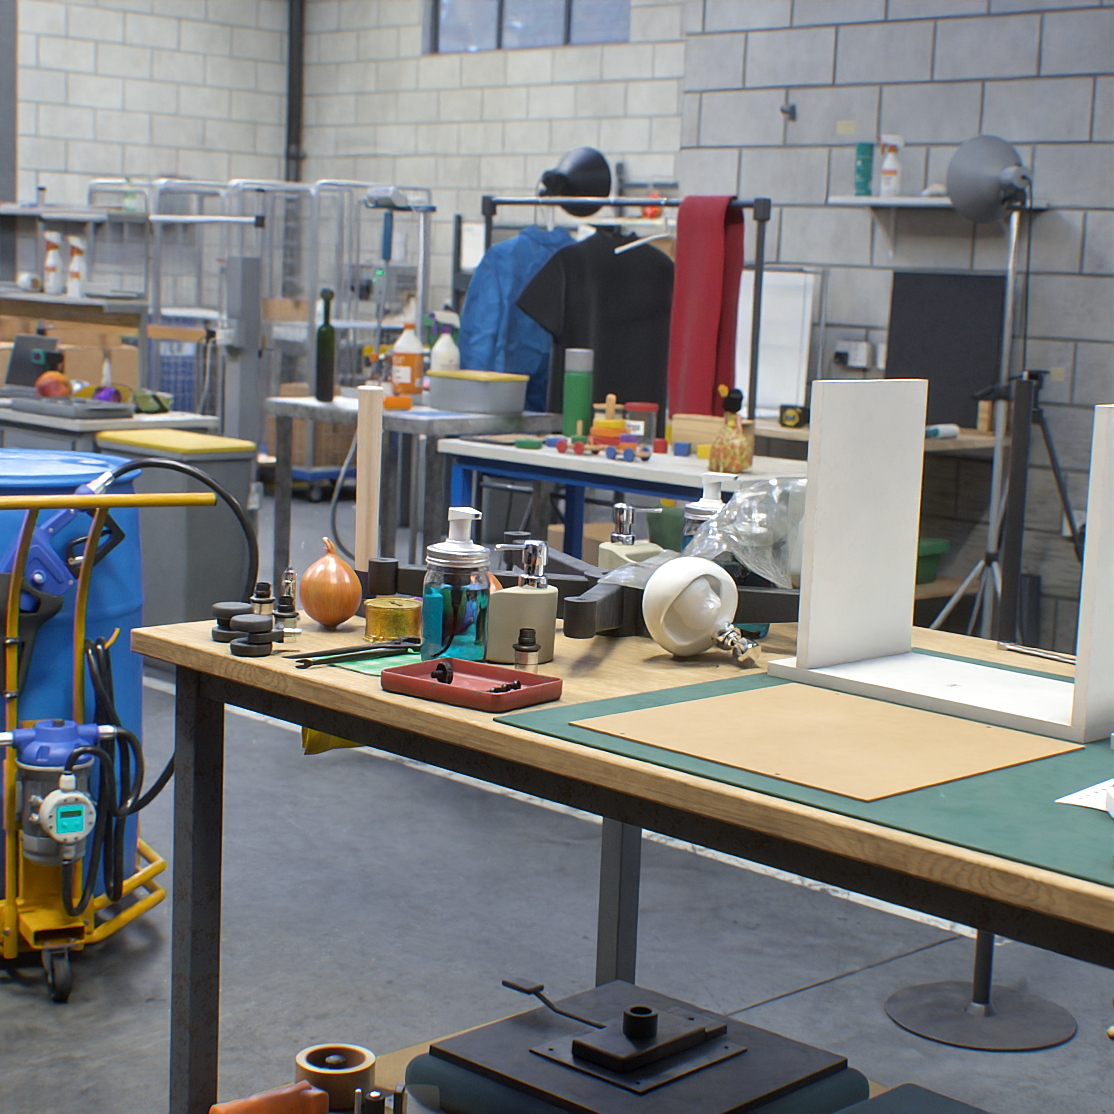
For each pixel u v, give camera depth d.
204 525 6.440
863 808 1.832
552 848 4.739
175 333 7.688
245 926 4.104
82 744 3.615
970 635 6.593
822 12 7.905
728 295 5.830
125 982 3.765
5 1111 3.186
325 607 2.588
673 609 2.487
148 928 4.069
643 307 6.148
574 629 2.373
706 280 5.772
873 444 2.413
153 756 5.445
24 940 3.746
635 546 2.876
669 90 12.884
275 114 15.406
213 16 14.921
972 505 7.573
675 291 5.865
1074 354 7.235
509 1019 2.835
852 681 2.332
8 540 3.688
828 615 2.394
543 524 5.844
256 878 4.422
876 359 7.835
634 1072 2.657
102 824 3.722
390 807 5.036
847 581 2.411
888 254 7.757
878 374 7.833
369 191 6.589
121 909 4.179
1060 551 7.324
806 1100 2.650
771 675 2.416
